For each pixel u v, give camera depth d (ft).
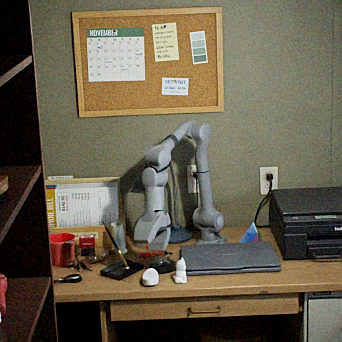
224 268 8.624
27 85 6.051
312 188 9.935
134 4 9.485
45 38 9.576
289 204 9.321
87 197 9.635
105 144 9.943
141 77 9.692
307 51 9.671
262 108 9.853
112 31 9.536
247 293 8.354
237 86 9.773
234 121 9.891
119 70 9.664
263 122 9.901
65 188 9.719
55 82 9.722
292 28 9.593
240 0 9.493
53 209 9.651
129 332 10.647
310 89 9.798
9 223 4.895
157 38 9.566
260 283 8.397
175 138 8.721
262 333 9.351
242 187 10.126
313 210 9.065
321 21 9.576
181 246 9.321
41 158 6.208
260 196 10.162
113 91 9.734
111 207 9.656
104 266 9.043
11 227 6.357
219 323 9.670
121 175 10.056
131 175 10.058
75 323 10.097
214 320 9.753
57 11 9.492
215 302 8.429
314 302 8.473
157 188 8.529
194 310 8.450
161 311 8.446
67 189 9.619
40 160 6.212
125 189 10.106
